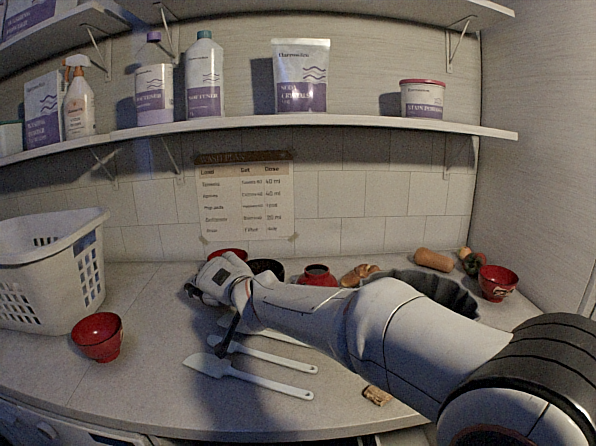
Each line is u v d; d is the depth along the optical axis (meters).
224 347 0.487
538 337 0.116
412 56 0.783
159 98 0.602
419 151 0.887
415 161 0.898
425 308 0.185
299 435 0.394
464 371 0.133
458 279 0.809
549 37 0.472
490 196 0.858
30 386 0.372
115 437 0.413
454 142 0.883
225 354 0.475
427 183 0.927
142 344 0.553
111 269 0.875
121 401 0.403
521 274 0.716
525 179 0.683
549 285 0.600
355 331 0.199
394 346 0.175
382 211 0.949
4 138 0.560
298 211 0.928
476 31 0.751
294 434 0.392
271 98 0.807
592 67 0.374
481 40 0.754
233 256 0.630
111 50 0.692
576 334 0.104
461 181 0.932
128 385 0.441
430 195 0.942
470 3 0.531
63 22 0.468
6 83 0.646
